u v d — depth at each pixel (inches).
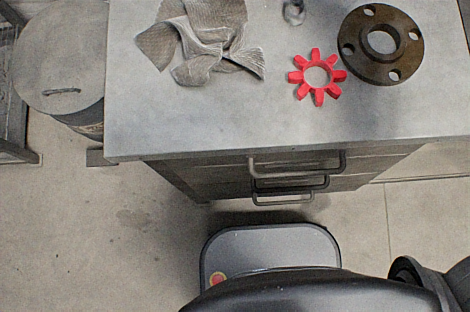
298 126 23.83
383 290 9.81
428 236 57.02
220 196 48.49
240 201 58.69
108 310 56.34
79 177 59.92
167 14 25.04
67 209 59.10
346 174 38.86
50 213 59.06
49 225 58.74
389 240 57.11
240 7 24.99
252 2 25.36
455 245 56.65
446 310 10.54
